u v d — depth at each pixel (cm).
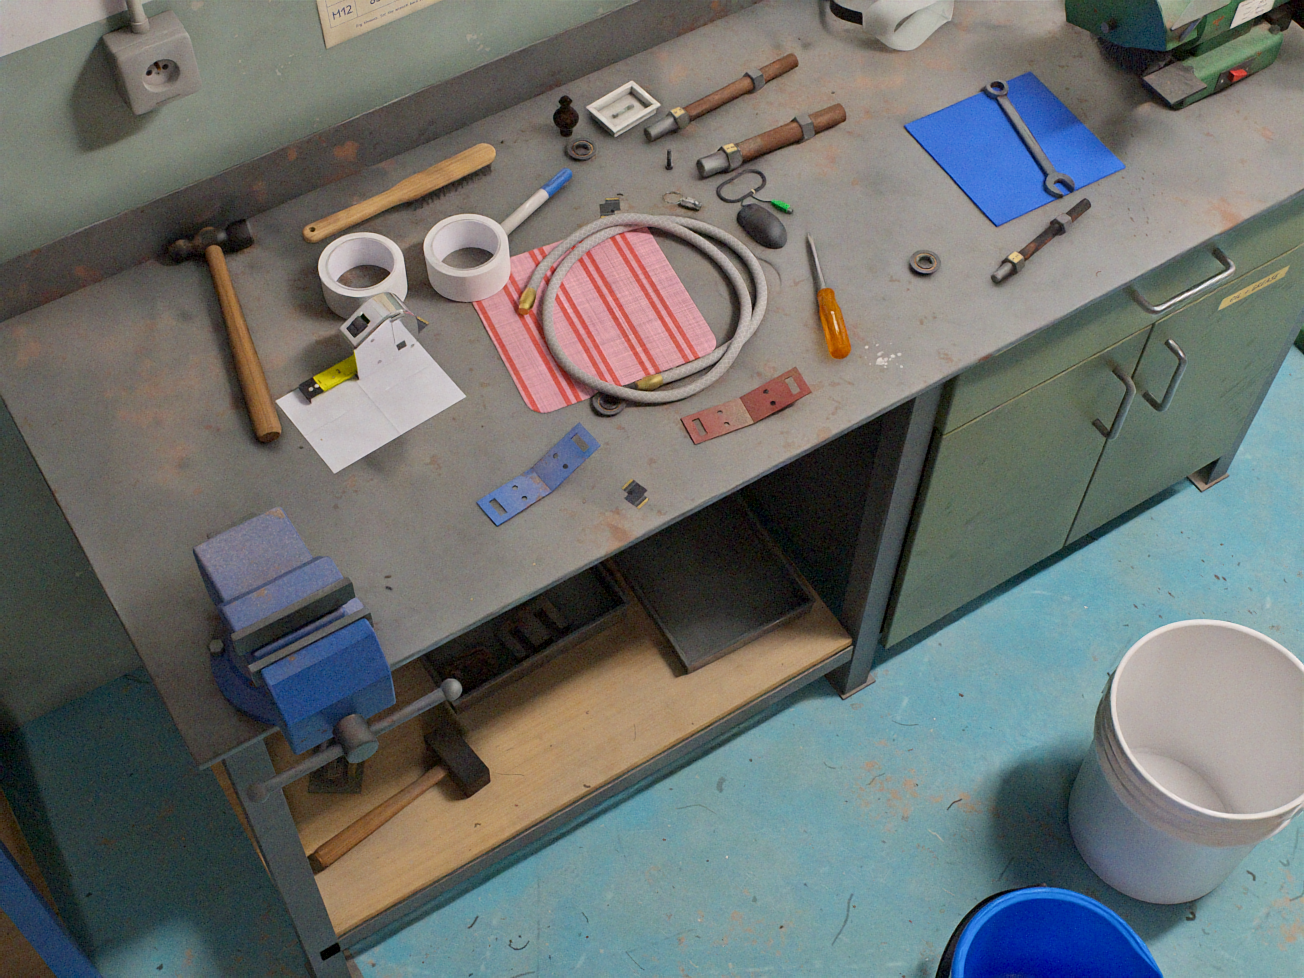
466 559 189.8
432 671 255.2
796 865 264.6
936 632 287.2
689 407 201.6
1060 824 269.1
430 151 223.1
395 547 190.5
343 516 192.5
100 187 204.1
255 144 212.5
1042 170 223.0
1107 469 266.4
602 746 254.1
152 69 191.3
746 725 277.3
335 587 168.3
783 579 269.7
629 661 261.8
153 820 266.5
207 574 174.2
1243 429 292.4
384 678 168.2
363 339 197.6
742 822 268.2
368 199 213.4
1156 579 293.7
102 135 198.7
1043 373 226.7
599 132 225.5
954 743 276.3
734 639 260.2
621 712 257.1
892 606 261.0
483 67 219.4
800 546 280.2
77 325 206.4
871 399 202.8
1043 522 268.0
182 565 188.7
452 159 217.5
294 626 168.8
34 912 220.7
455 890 261.4
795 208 218.9
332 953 241.4
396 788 249.8
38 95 189.9
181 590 187.0
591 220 217.1
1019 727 278.0
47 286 206.1
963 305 210.8
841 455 251.4
